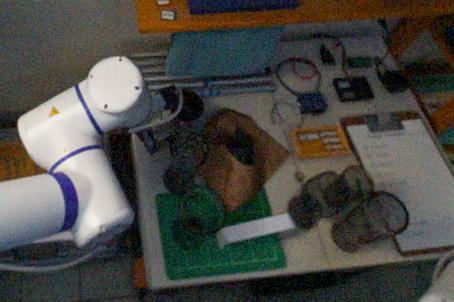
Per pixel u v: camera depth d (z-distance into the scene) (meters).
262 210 1.097
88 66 1.457
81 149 0.754
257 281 1.613
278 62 1.361
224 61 1.144
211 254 1.036
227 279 1.009
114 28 1.312
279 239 1.058
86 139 0.771
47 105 0.811
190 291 1.593
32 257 1.340
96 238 0.702
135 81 0.781
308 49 1.393
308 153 1.172
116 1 1.219
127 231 1.708
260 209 1.099
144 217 1.084
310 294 1.595
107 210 0.695
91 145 0.766
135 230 1.710
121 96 0.773
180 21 0.960
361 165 1.169
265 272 1.018
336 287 1.610
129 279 1.611
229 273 1.013
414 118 1.254
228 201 1.080
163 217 1.082
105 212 0.693
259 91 1.289
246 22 0.963
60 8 1.220
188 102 1.244
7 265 0.620
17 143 1.498
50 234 0.668
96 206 0.698
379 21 1.296
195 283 1.004
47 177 0.694
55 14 1.238
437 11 0.997
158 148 0.985
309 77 1.332
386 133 1.224
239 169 1.071
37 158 0.781
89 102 0.788
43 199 0.654
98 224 0.684
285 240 1.060
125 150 1.900
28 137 0.781
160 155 1.178
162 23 0.956
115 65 0.801
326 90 1.306
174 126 1.228
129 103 0.768
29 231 0.632
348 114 1.261
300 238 1.063
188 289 1.570
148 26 0.950
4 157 1.502
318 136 1.214
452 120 1.241
